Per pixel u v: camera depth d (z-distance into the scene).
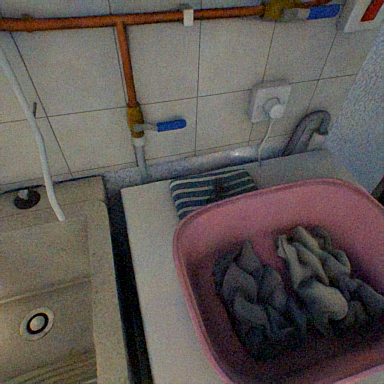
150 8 0.473
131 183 0.770
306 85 0.687
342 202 0.575
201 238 0.543
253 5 0.517
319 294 0.477
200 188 0.689
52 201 0.504
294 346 0.453
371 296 0.471
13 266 0.670
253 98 0.650
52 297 0.766
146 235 0.621
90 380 0.575
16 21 0.421
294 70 0.646
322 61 0.650
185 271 0.439
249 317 0.449
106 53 0.503
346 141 0.920
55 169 0.651
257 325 0.444
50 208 0.625
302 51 0.616
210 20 0.514
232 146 0.763
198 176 0.707
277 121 0.746
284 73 0.643
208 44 0.545
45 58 0.481
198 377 0.452
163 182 0.728
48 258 0.687
